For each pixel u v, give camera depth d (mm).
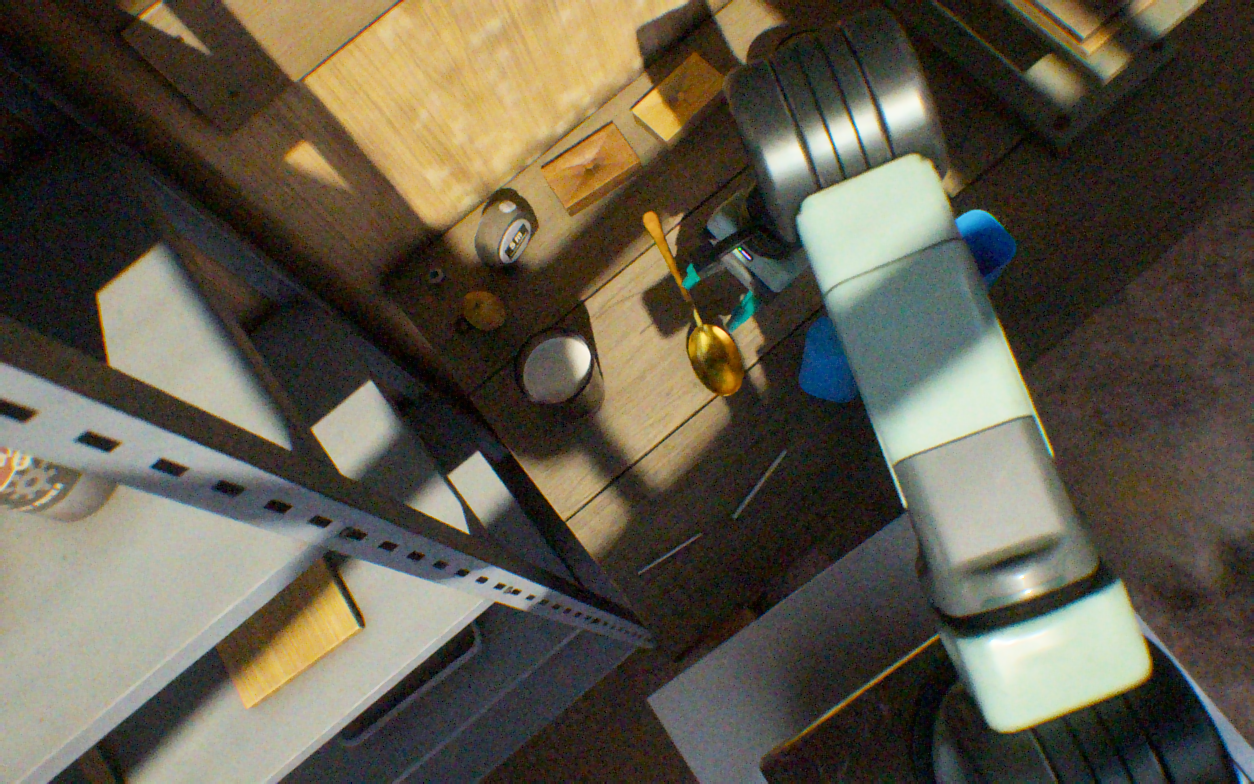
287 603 990
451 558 822
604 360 1124
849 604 965
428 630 970
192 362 707
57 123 778
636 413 1099
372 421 1045
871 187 518
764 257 949
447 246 1205
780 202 528
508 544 1355
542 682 1681
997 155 1106
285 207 1018
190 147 890
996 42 1112
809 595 975
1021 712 510
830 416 1057
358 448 1040
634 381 1110
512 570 963
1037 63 1096
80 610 667
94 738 662
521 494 1784
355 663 974
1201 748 494
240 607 655
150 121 845
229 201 965
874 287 519
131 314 728
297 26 843
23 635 670
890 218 517
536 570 1083
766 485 1049
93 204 764
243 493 549
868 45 511
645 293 1138
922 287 514
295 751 960
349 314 1219
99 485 671
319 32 861
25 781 646
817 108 512
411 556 765
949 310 512
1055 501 503
